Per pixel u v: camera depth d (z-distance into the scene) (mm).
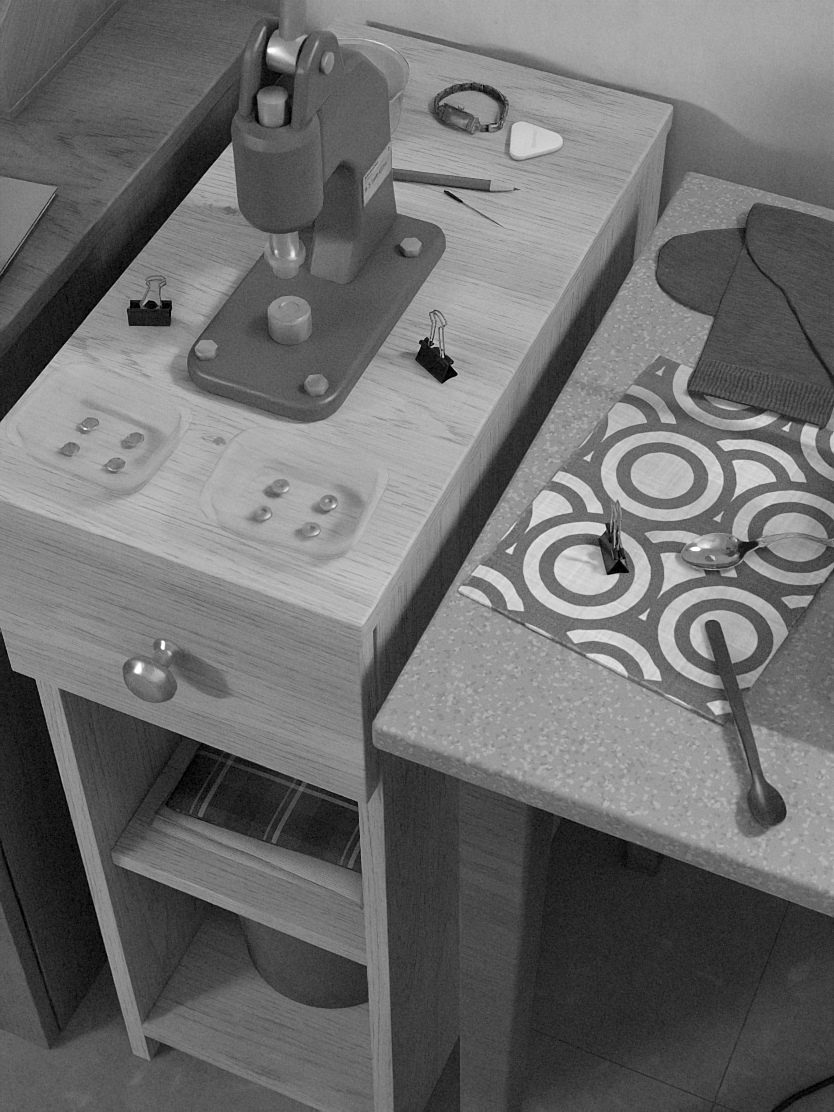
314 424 1126
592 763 983
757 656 1023
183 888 1436
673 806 965
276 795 1435
